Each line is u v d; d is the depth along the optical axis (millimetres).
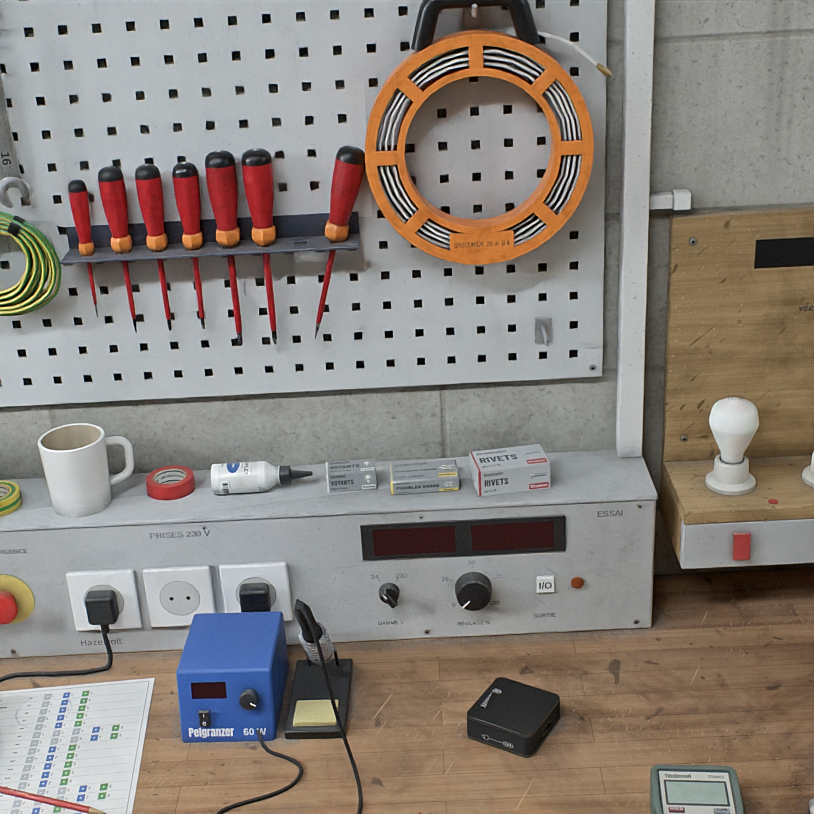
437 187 1512
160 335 1589
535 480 1575
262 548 1583
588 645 1611
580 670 1565
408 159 1498
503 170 1504
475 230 1475
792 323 1581
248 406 1645
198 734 1478
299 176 1506
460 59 1405
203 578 1590
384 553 1582
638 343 1578
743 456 1588
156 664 1623
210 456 1675
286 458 1676
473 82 1461
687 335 1587
